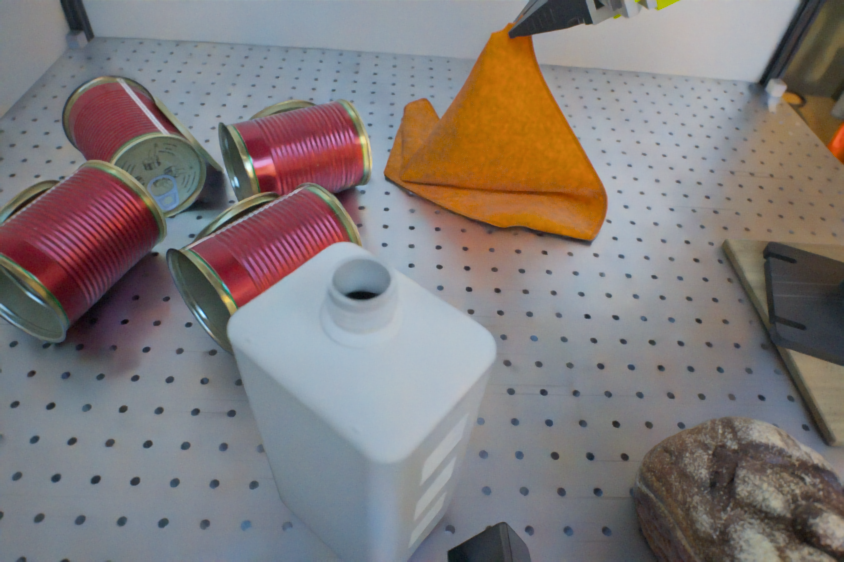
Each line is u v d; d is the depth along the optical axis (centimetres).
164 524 33.4
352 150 49.5
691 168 63.1
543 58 77.5
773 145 68.2
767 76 78.7
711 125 70.3
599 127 67.6
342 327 19.6
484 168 52.8
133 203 41.8
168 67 69.8
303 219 39.6
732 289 50.0
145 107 48.7
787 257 50.6
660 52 76.8
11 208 39.1
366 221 52.5
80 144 48.4
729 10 72.4
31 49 64.0
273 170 46.3
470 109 49.0
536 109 49.8
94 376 39.0
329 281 19.0
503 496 35.4
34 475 33.9
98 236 39.2
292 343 20.1
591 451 38.0
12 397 37.3
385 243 50.7
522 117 49.8
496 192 56.7
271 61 72.8
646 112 71.2
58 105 62.2
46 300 35.8
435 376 20.0
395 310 19.8
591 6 40.3
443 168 53.2
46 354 39.9
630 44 76.0
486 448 37.6
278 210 39.7
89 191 39.9
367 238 50.9
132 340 41.3
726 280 50.8
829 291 47.8
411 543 29.0
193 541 32.1
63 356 39.9
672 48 76.4
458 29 74.4
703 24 73.9
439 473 24.8
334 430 19.0
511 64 47.4
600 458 37.7
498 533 29.2
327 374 19.4
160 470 34.8
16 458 34.5
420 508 25.6
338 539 29.0
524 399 40.5
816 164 66.0
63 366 39.3
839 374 42.8
